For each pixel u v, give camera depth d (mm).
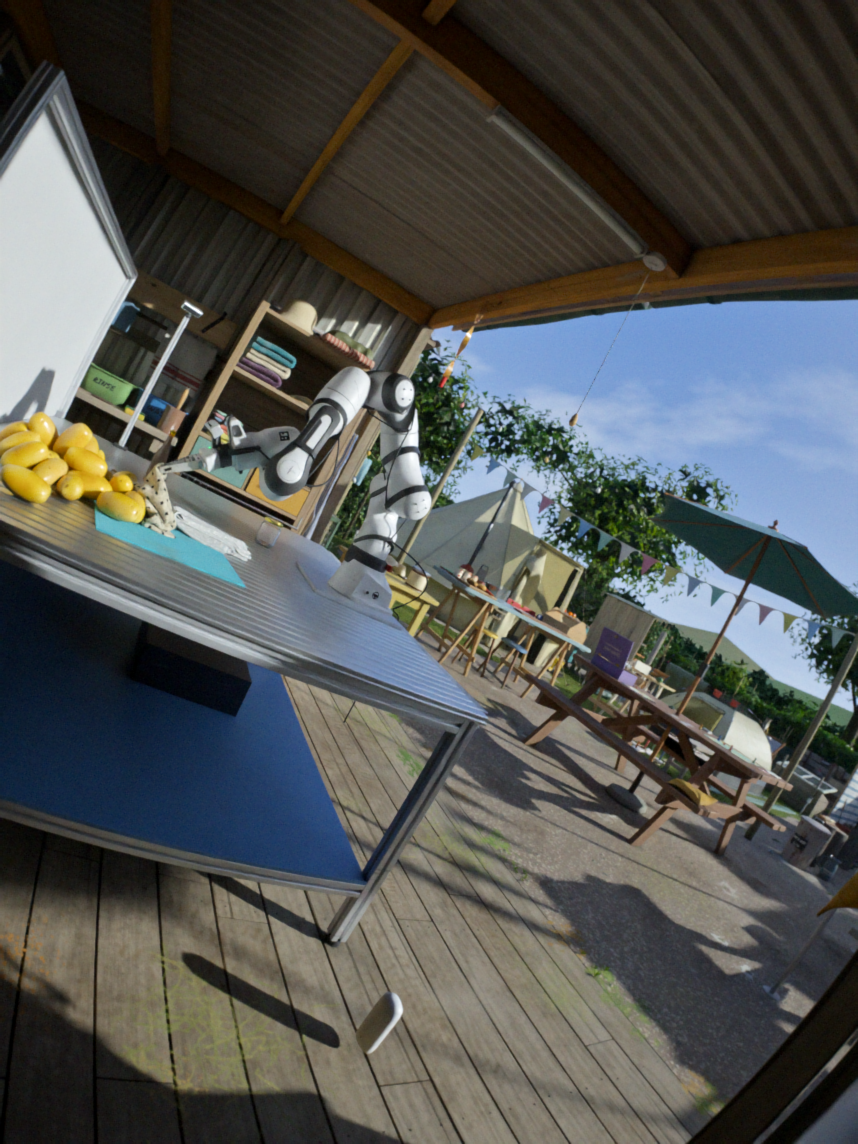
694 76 952
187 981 953
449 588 7967
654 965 1851
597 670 4217
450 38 1080
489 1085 1032
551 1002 1423
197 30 1424
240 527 1896
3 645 1278
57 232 1025
